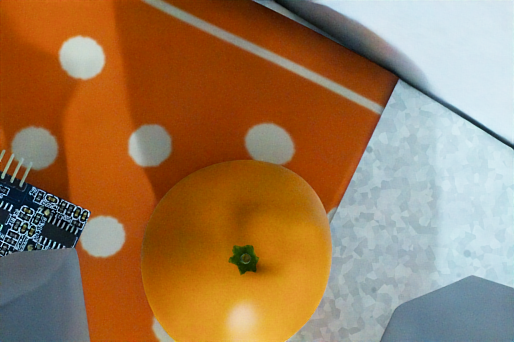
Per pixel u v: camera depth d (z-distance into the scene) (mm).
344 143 268
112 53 259
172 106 260
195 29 264
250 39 266
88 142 256
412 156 273
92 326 251
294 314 218
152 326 253
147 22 262
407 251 270
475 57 239
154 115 259
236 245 210
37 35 257
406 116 274
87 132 256
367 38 267
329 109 268
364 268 267
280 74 266
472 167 276
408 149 273
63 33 258
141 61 260
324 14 268
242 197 214
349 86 270
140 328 253
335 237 267
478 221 274
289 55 267
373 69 272
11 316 139
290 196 218
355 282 266
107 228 254
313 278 218
